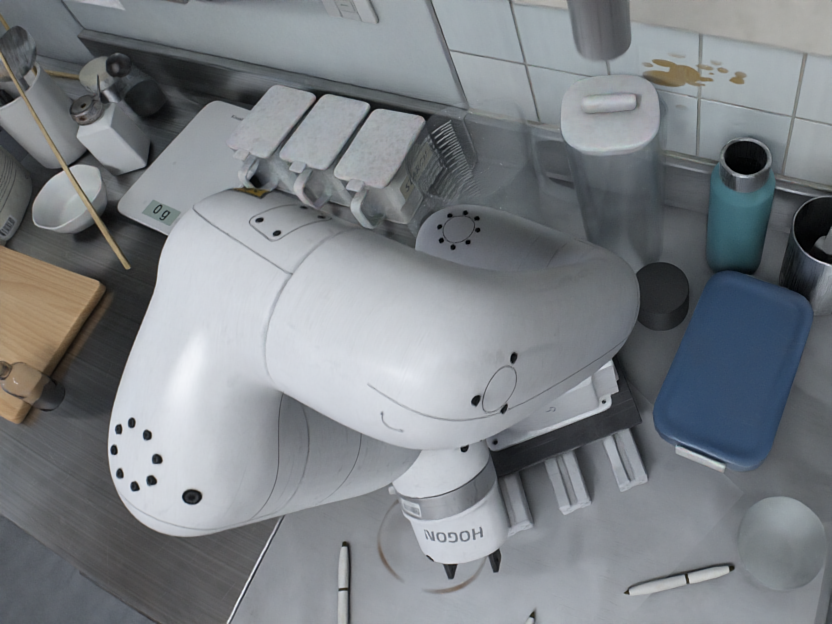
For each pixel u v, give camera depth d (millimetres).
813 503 644
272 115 854
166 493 261
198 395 264
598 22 128
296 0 793
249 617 594
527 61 752
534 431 657
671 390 659
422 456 472
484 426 276
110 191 916
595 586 609
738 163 711
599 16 127
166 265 277
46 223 846
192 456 263
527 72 770
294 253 269
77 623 1273
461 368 254
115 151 898
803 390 712
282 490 304
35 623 1264
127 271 834
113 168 918
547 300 312
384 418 250
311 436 323
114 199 907
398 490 489
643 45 678
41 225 822
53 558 1356
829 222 750
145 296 811
